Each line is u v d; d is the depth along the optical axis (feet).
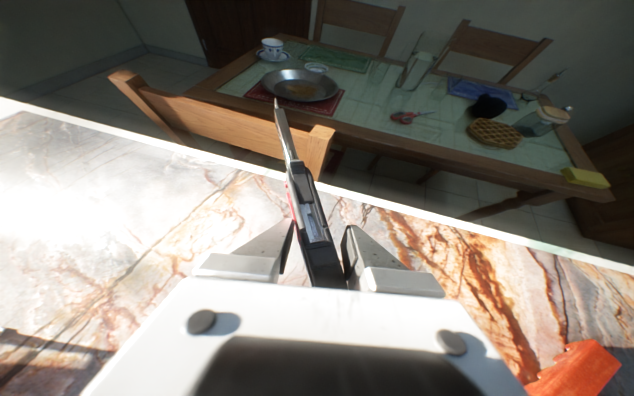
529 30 4.127
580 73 4.556
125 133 1.313
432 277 0.239
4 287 0.780
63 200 1.005
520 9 3.894
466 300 0.962
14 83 4.575
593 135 5.751
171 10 5.474
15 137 1.187
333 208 1.170
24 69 4.622
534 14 3.908
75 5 4.927
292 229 0.344
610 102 4.922
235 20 5.315
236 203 1.112
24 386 0.643
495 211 2.780
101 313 0.771
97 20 5.392
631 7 3.550
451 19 4.264
